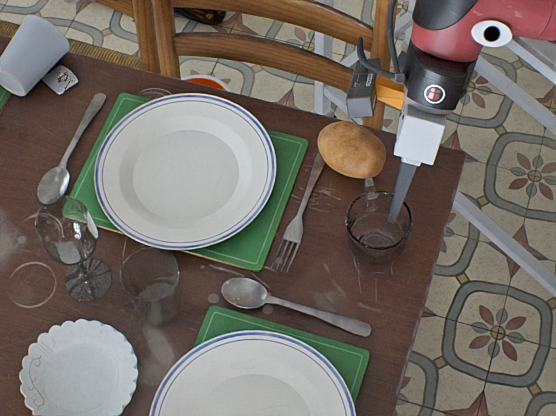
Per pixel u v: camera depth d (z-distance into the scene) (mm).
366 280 1318
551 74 1509
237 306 1305
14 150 1436
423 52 1154
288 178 1392
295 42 2482
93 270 1337
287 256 1333
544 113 2112
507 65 2430
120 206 1357
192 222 1353
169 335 1287
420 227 1354
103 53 1925
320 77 1711
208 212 1363
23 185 1406
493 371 2044
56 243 1358
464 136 2330
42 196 1389
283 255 1334
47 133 1449
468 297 2128
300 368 1237
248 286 1314
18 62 1433
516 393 2019
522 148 2310
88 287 1324
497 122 2348
